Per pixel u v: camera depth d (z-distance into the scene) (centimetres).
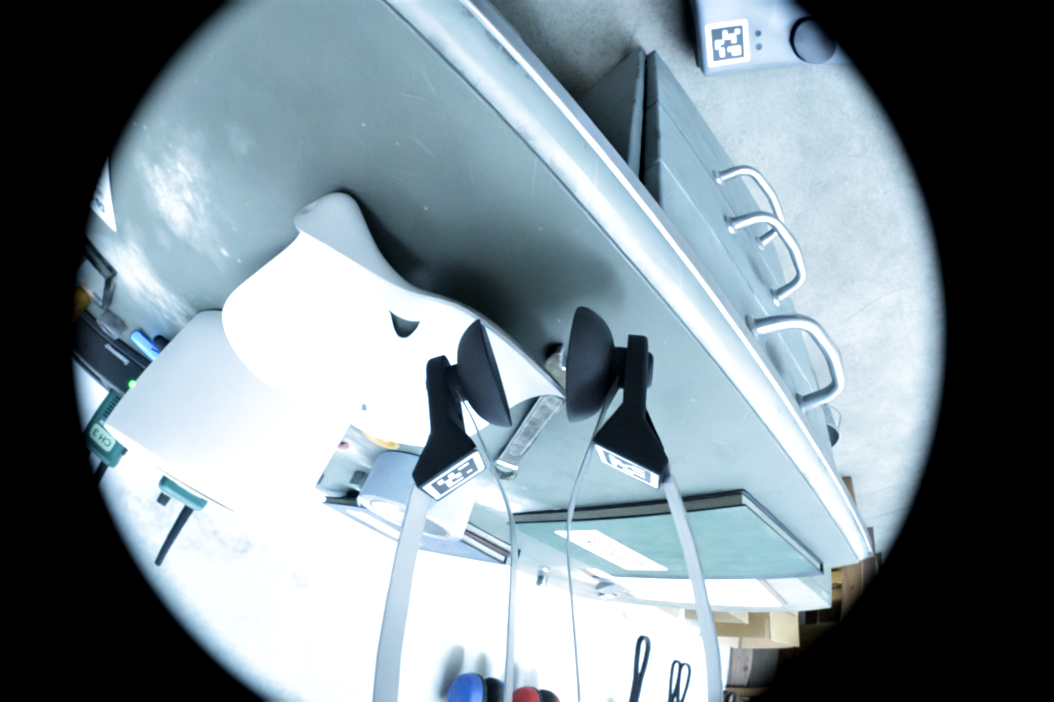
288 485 24.1
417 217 15.1
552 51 70.6
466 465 11.1
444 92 11.2
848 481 143.3
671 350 16.6
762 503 24.7
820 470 21.2
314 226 13.7
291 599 57.1
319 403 22.6
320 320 21.0
